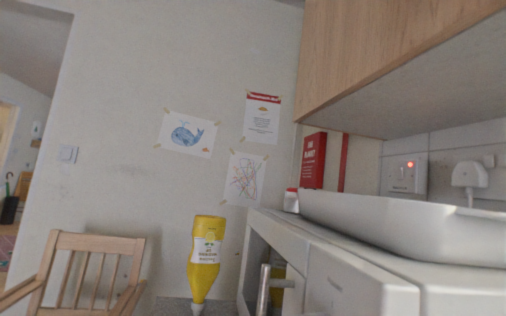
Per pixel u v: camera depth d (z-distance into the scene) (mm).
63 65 1177
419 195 578
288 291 295
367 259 216
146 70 1252
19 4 1195
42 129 4494
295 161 1354
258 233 471
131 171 1185
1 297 738
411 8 298
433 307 159
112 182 1163
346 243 270
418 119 509
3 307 692
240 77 1346
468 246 224
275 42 1412
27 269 1058
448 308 161
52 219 1097
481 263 232
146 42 1267
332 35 503
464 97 385
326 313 207
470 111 434
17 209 4093
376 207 261
